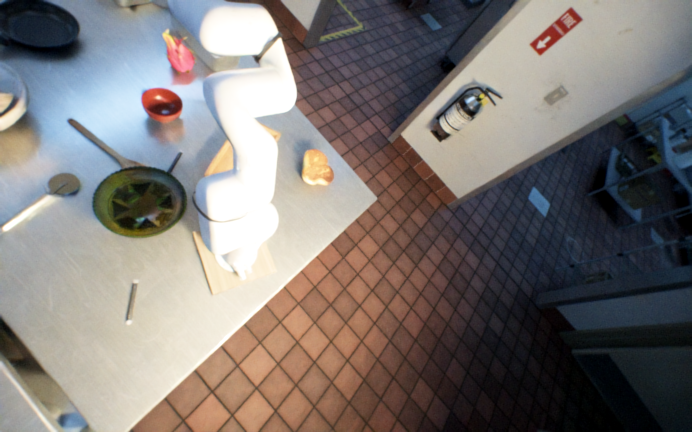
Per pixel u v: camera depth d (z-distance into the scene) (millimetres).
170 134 1019
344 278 2083
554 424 2347
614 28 1614
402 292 2245
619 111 1771
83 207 822
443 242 2657
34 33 957
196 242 900
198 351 799
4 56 895
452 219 2839
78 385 675
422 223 2642
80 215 811
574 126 1946
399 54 3701
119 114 972
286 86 566
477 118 2297
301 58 2864
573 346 2780
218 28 495
